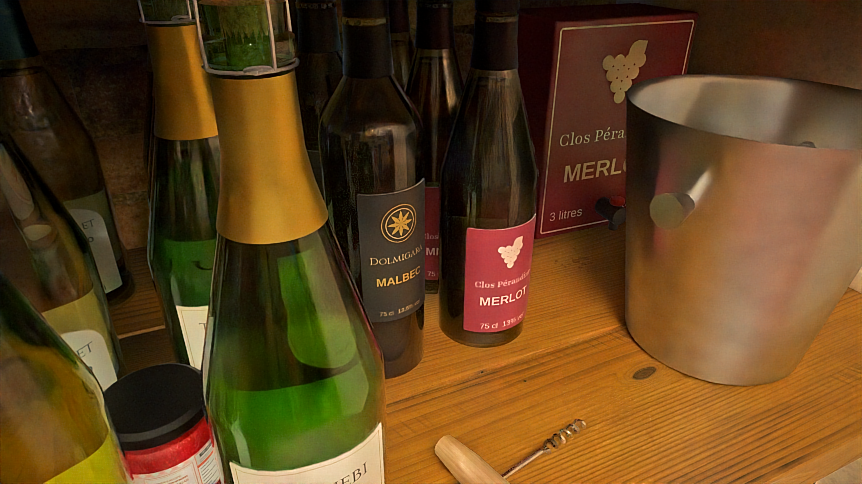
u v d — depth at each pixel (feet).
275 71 0.667
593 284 1.971
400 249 1.370
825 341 1.697
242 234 0.736
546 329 1.748
